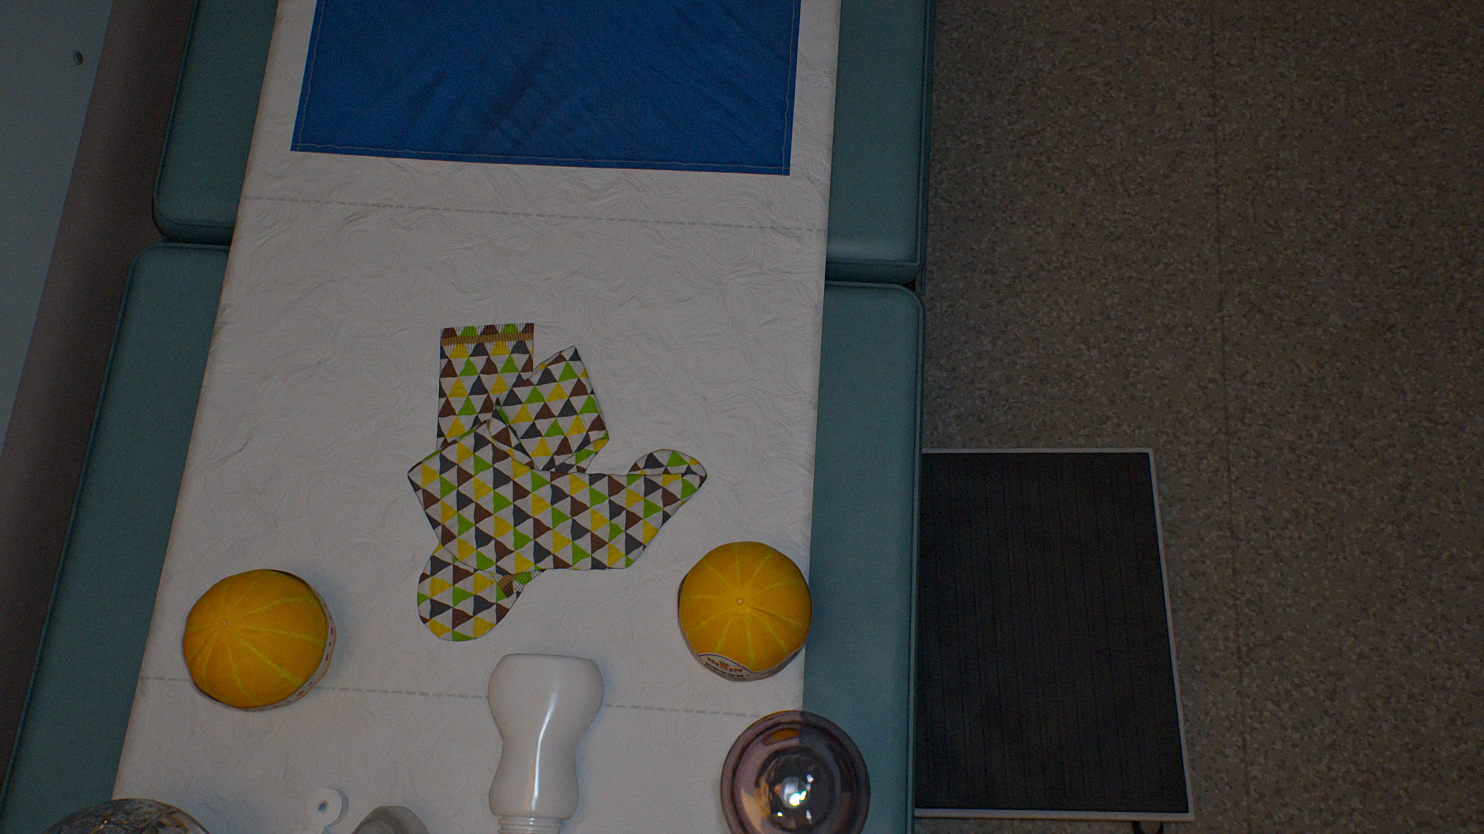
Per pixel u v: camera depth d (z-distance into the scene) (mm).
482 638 976
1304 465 1711
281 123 1116
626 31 1132
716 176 1088
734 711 954
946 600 1442
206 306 1067
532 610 981
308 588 927
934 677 1417
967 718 1402
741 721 951
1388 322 1766
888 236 1068
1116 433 1732
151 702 971
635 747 948
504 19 1140
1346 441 1719
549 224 1080
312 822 925
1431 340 1757
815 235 1069
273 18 1150
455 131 1108
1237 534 1686
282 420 1034
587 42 1130
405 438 1026
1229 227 1816
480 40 1134
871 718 950
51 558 1061
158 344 1058
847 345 1039
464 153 1101
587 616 978
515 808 885
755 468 1009
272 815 943
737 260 1064
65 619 992
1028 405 1747
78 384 1083
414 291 1065
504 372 1038
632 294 1058
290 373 1046
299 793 947
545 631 976
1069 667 1416
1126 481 1477
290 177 1100
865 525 993
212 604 883
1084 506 1469
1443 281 1782
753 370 1034
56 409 1054
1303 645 1641
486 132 1107
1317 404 1735
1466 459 1707
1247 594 1662
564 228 1078
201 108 1124
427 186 1094
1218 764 1601
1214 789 1593
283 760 955
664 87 1114
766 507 1000
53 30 1004
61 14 1013
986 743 1393
